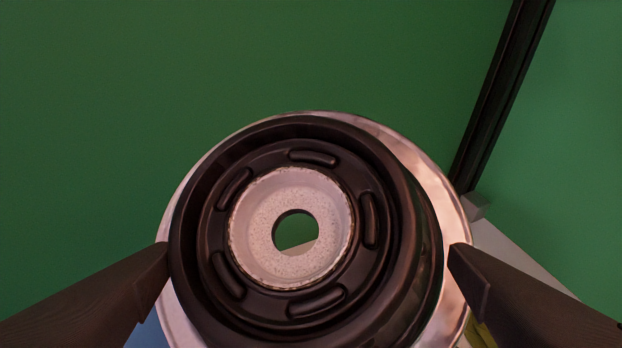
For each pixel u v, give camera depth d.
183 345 0.120
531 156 0.531
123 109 0.297
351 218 0.098
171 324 0.123
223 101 0.341
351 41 0.374
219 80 0.327
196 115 0.335
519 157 0.549
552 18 0.456
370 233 0.095
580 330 0.063
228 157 0.112
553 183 0.508
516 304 0.074
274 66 0.347
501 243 0.585
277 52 0.340
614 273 0.452
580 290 0.499
